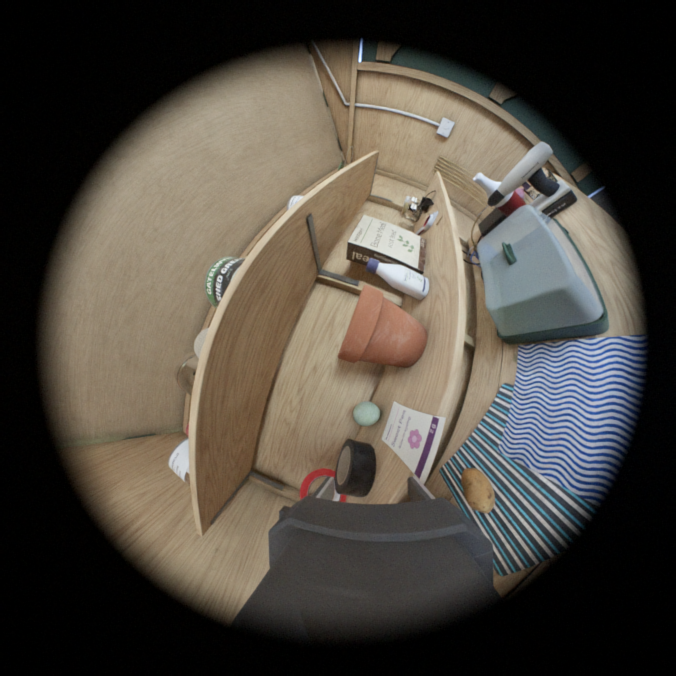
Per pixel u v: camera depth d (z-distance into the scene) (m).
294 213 0.140
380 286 0.399
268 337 0.236
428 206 0.273
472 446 0.217
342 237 0.423
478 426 0.232
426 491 0.050
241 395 0.191
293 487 0.297
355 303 0.387
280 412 0.337
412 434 0.128
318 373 0.357
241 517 0.141
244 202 0.274
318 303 0.383
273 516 0.183
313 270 0.314
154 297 0.165
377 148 0.374
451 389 0.113
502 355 0.236
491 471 0.133
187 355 0.161
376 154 0.228
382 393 0.277
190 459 0.084
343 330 0.375
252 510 0.174
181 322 0.259
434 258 0.211
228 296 0.116
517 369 0.178
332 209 0.230
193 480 0.078
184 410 0.279
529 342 0.158
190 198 0.134
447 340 0.136
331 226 0.277
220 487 0.129
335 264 0.404
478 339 0.341
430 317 0.190
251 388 0.221
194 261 0.237
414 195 0.523
